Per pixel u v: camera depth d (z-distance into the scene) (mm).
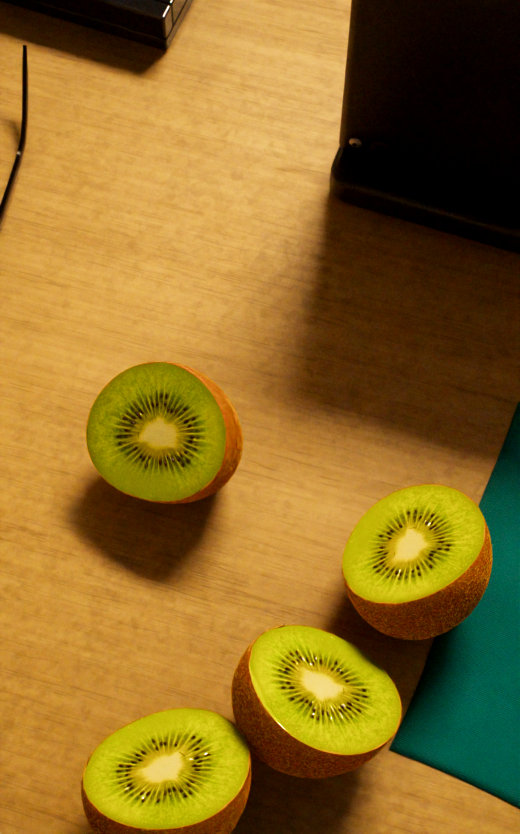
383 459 559
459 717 515
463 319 585
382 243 601
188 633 529
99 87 635
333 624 531
